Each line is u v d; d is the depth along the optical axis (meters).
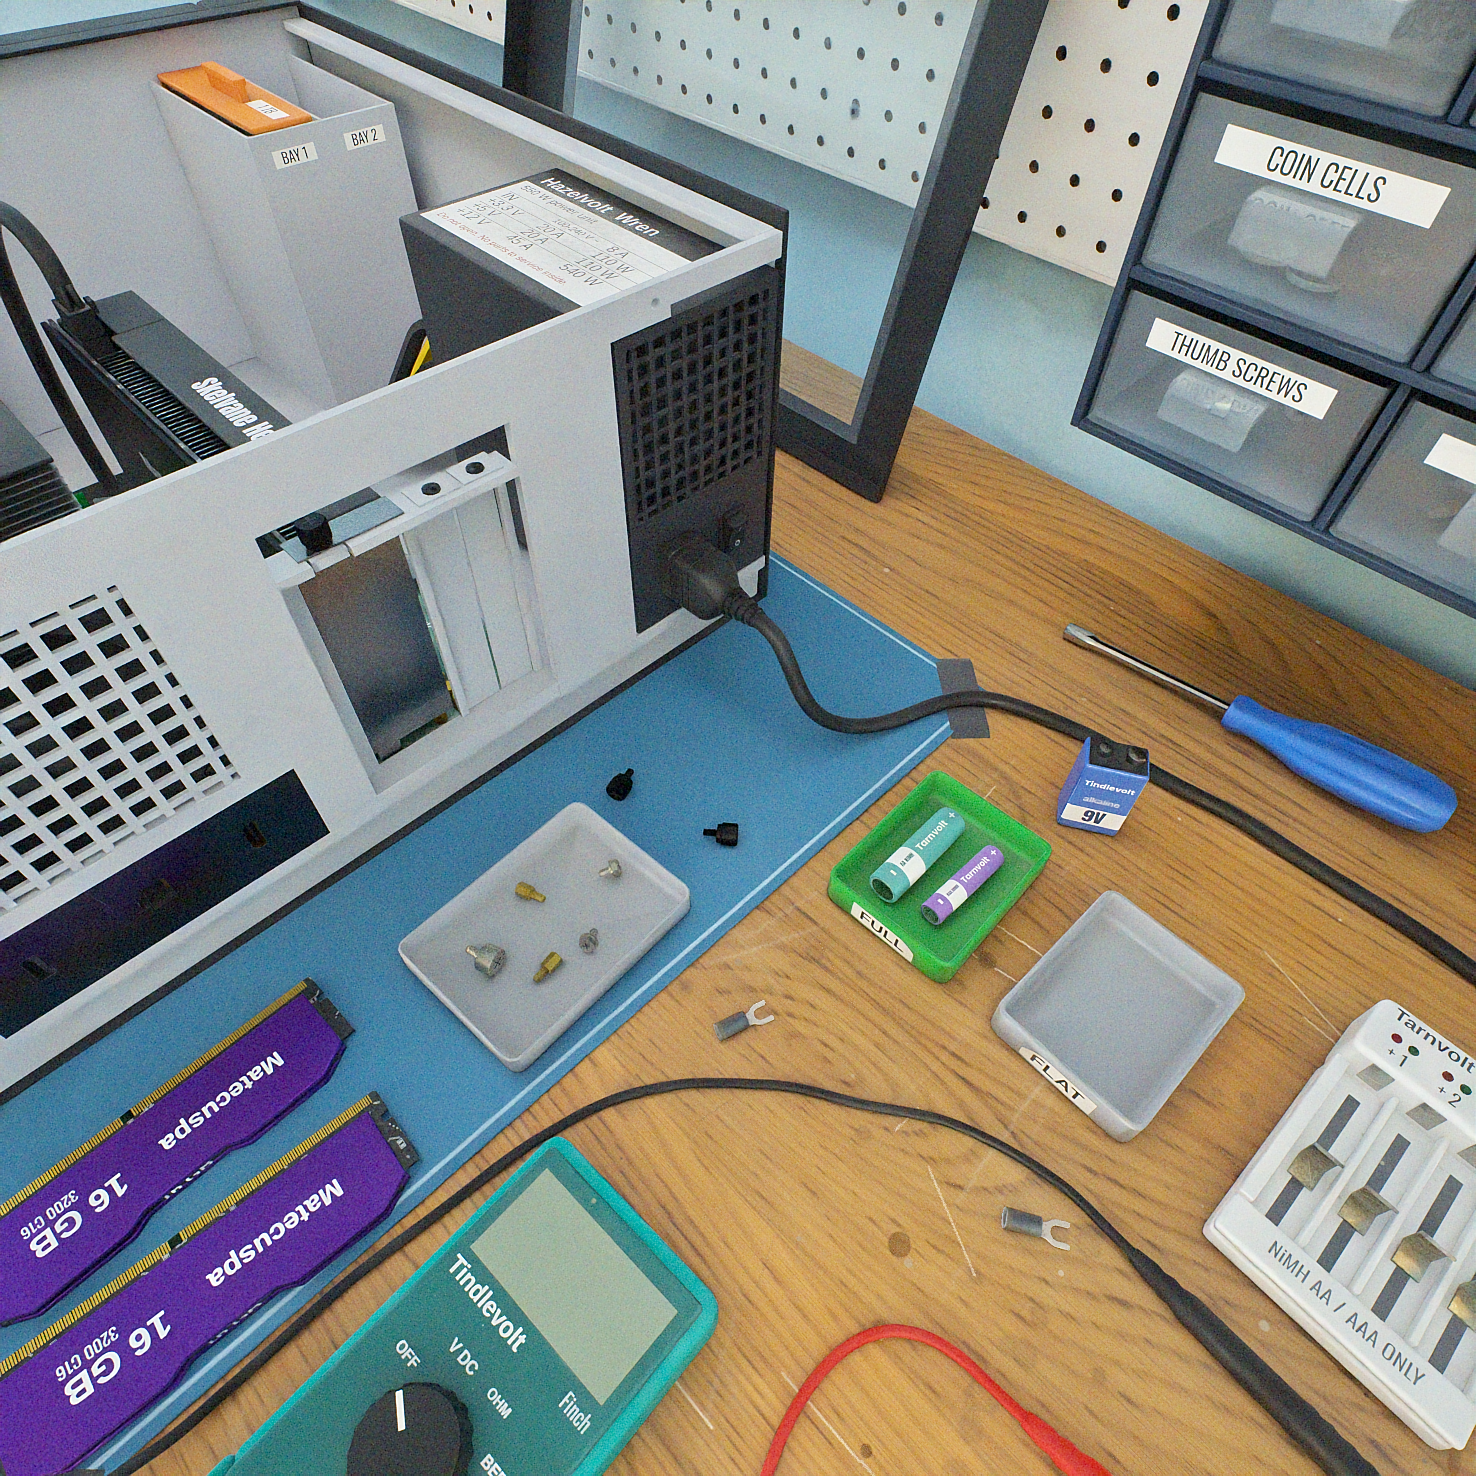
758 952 0.377
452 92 0.451
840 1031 0.357
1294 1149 0.323
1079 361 0.570
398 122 0.511
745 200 0.368
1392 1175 0.318
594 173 0.420
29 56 0.455
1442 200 0.275
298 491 0.279
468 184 0.495
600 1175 0.298
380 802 0.382
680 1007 0.362
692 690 0.464
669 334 0.351
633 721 0.451
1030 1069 0.350
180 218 0.537
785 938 0.382
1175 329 0.350
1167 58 0.433
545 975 0.360
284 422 0.352
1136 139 0.482
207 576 0.273
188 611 0.275
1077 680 0.479
